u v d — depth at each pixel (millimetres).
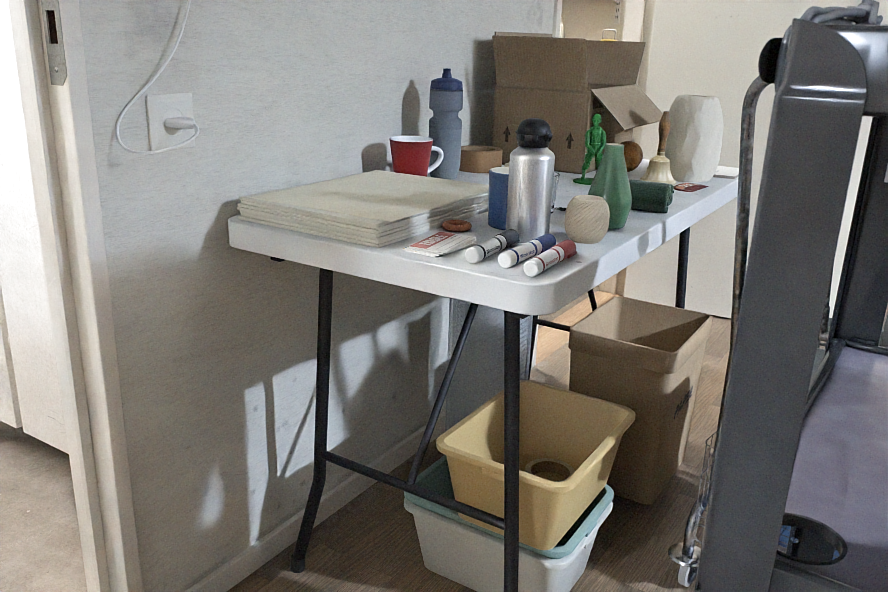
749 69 2843
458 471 1418
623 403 1814
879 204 987
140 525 1332
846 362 985
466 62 1920
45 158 1104
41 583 1539
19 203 1621
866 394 896
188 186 1278
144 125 1186
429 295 1986
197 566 1468
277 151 1434
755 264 534
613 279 3354
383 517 1782
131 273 1218
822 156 495
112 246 1180
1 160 1617
